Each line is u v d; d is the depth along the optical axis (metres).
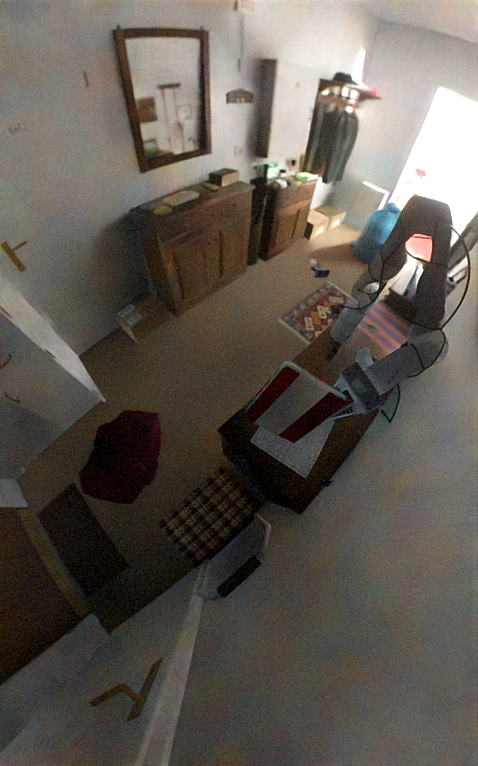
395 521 0.332
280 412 0.530
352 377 0.482
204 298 2.066
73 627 0.832
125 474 1.407
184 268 1.604
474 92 0.664
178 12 0.401
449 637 0.106
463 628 0.102
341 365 0.972
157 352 1.835
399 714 0.073
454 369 0.523
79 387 1.329
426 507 0.289
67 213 0.997
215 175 1.340
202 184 1.350
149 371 1.763
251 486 1.426
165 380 1.732
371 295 0.744
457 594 0.136
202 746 0.128
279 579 0.482
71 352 1.650
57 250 1.110
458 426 0.355
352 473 0.688
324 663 0.183
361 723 0.085
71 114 0.612
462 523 0.202
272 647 0.274
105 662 0.550
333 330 1.011
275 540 0.745
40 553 1.085
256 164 1.592
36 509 1.298
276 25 0.601
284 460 0.803
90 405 1.524
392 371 0.442
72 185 0.900
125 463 1.443
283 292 2.132
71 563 1.165
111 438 1.535
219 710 0.187
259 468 0.795
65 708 0.296
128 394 1.682
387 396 0.912
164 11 0.376
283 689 0.177
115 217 1.227
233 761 0.095
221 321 1.969
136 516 1.332
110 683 0.373
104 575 1.154
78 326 1.616
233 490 0.808
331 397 0.457
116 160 0.965
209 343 1.872
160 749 0.129
